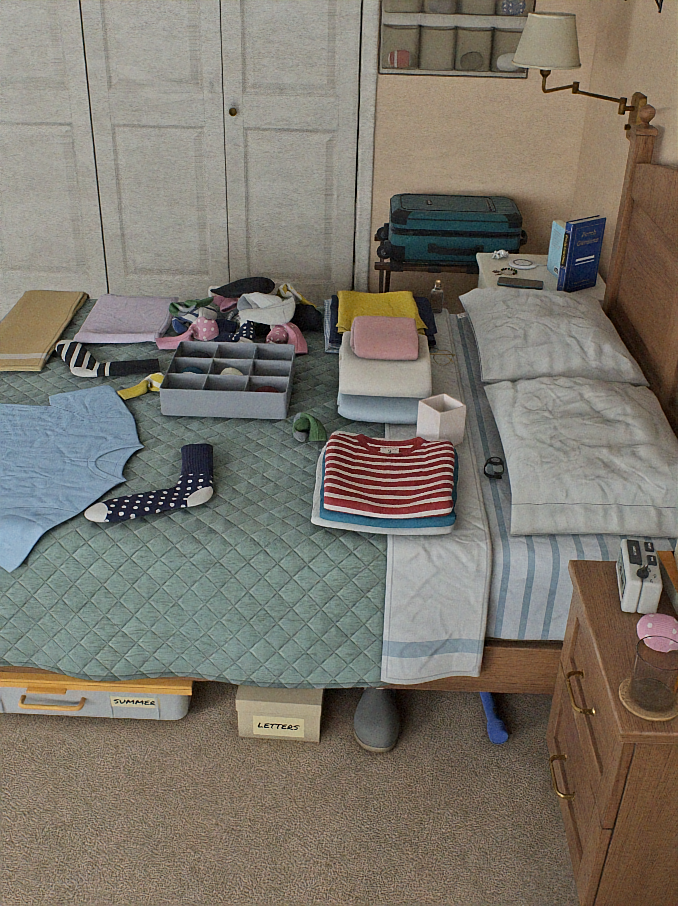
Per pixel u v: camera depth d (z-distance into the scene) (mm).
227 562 1913
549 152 3828
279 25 3665
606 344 2540
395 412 2325
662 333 2490
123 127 3886
